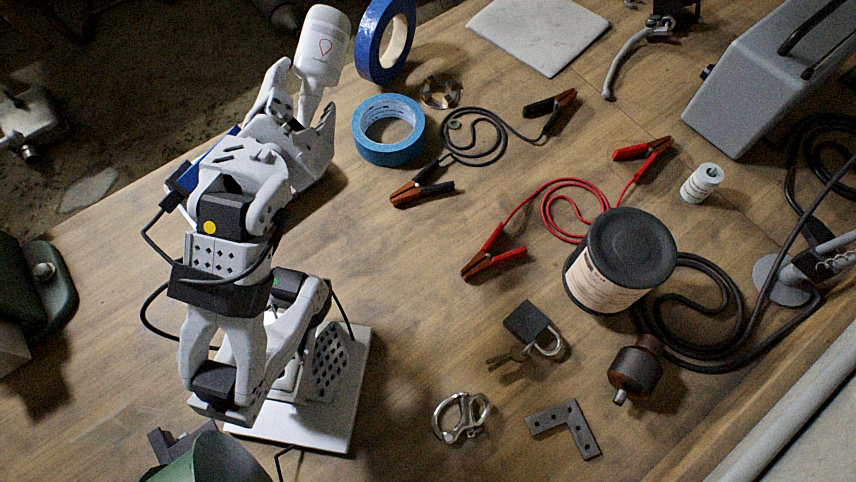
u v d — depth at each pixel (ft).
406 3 2.165
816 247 1.694
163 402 1.738
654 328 1.805
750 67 1.818
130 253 2.006
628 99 2.323
